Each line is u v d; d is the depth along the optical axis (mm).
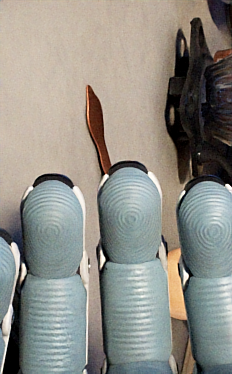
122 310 143
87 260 143
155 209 135
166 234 442
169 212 447
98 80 309
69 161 281
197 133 428
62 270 136
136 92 365
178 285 387
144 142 384
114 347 145
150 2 384
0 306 123
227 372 136
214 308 139
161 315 145
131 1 350
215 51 576
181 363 501
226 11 611
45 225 126
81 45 288
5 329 130
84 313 141
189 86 405
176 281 388
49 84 258
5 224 230
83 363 141
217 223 130
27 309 139
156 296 144
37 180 132
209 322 139
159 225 140
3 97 224
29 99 243
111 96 327
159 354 144
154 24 393
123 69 343
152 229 138
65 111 274
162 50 413
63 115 273
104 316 147
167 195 440
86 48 293
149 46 385
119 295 144
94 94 302
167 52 424
